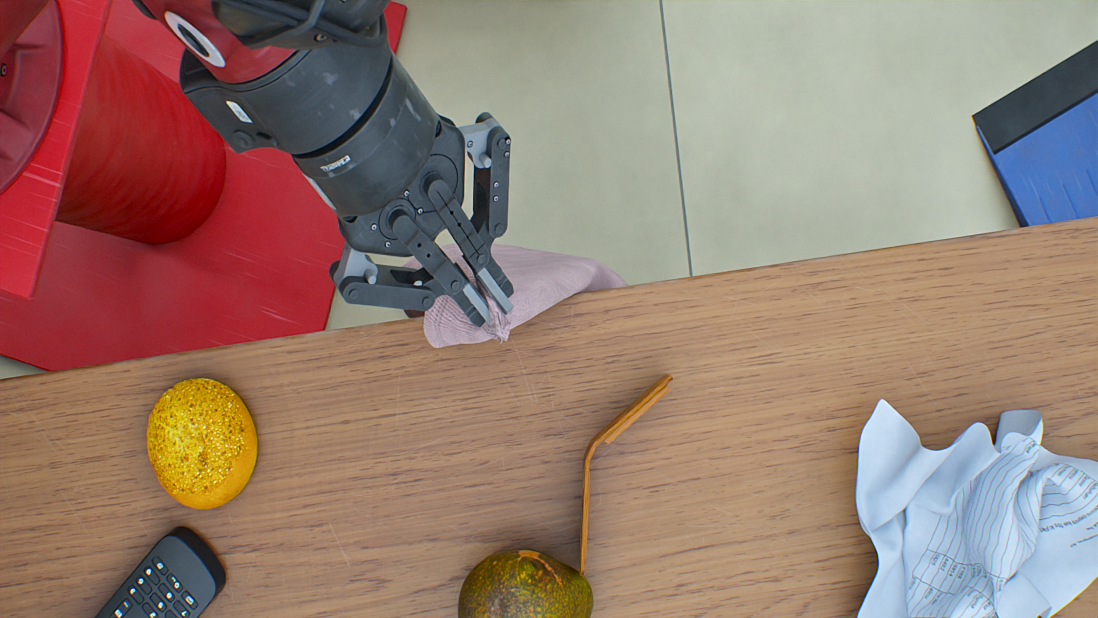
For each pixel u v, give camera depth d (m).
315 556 1.170
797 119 1.932
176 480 1.140
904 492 1.119
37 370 1.923
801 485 1.171
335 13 0.737
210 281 1.914
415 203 0.971
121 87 1.469
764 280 1.176
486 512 1.171
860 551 1.170
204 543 1.162
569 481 1.171
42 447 1.172
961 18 1.936
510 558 1.109
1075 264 1.176
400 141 0.921
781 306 1.175
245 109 0.896
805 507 1.171
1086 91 1.926
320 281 1.914
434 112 0.955
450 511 1.171
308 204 1.917
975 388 1.173
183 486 1.141
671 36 1.936
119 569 1.169
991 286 1.176
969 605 1.108
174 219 1.795
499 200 0.996
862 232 1.928
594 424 1.173
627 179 1.930
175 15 0.820
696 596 1.169
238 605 1.169
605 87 1.934
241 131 0.921
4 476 1.172
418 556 1.170
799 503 1.171
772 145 1.931
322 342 1.175
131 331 1.912
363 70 0.892
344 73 0.884
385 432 1.172
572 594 1.116
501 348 1.174
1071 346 1.174
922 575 1.152
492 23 1.936
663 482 1.171
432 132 0.942
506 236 1.928
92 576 1.169
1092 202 1.925
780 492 1.171
